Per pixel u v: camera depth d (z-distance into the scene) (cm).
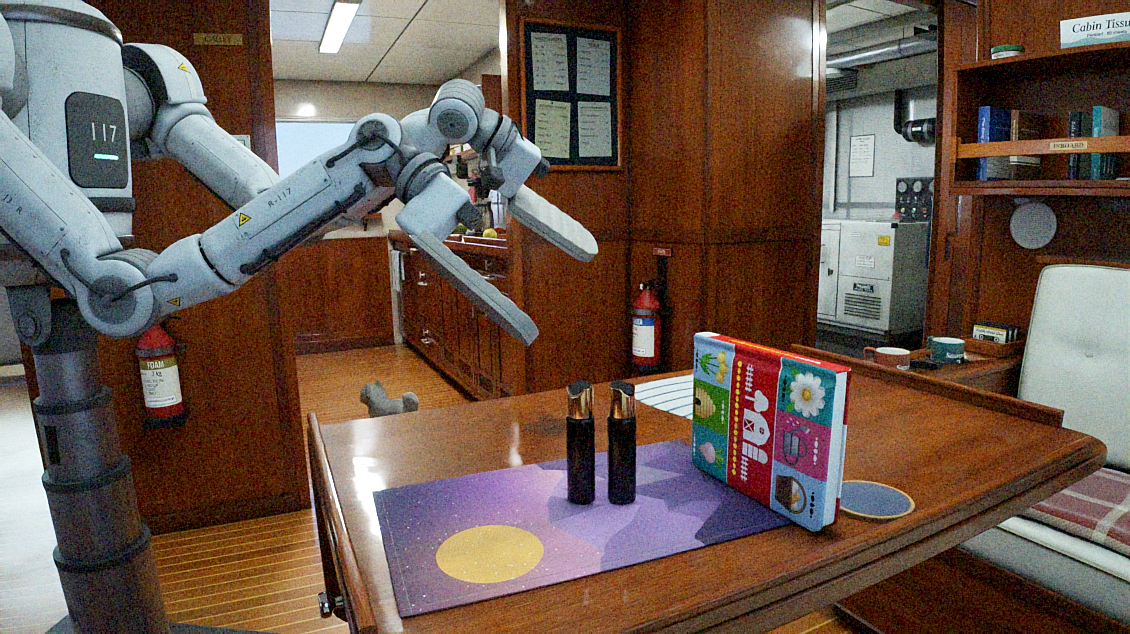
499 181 81.9
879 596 137.6
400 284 484.2
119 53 92.1
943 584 122.1
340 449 85.1
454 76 456.9
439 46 371.6
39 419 91.3
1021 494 64.8
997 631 111.0
